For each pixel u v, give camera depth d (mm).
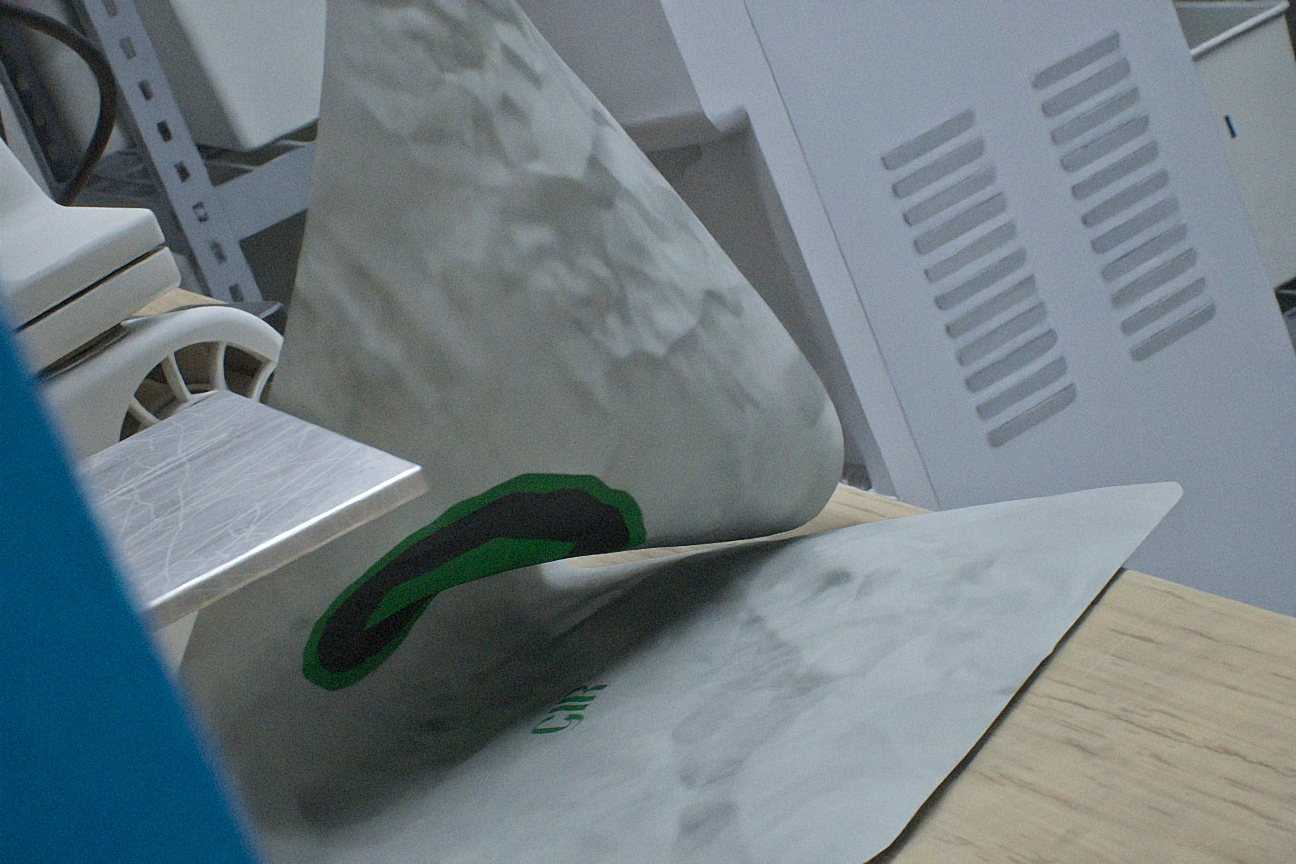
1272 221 3210
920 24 1719
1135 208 1794
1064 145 1769
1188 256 1812
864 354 1717
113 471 492
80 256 690
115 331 709
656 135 1696
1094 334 1787
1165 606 526
